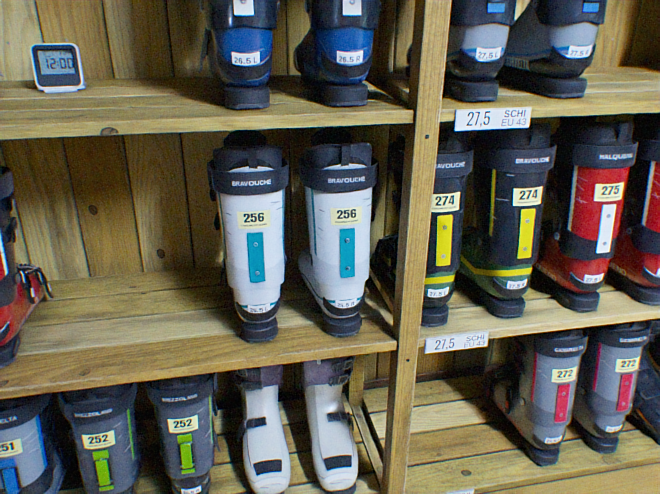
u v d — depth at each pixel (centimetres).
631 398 132.2
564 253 112.8
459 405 152.8
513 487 138.5
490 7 86.1
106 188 122.5
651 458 137.2
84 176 120.5
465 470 132.6
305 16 116.2
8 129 76.0
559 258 115.8
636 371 130.2
